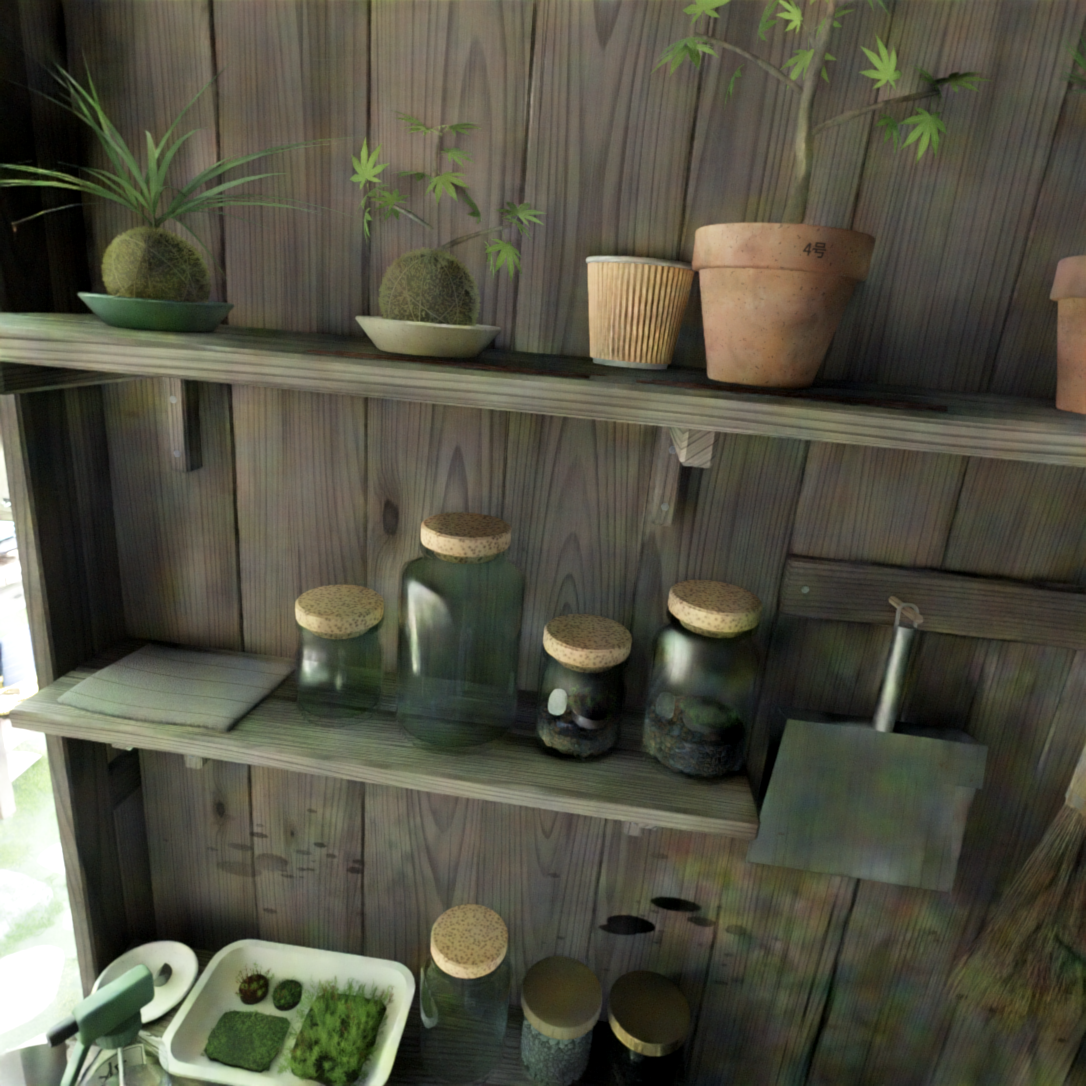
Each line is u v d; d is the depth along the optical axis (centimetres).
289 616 79.6
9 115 61.0
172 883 93.2
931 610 68.3
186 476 76.2
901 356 64.1
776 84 59.3
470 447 71.5
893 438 40.4
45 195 66.7
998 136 58.4
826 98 59.1
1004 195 59.5
